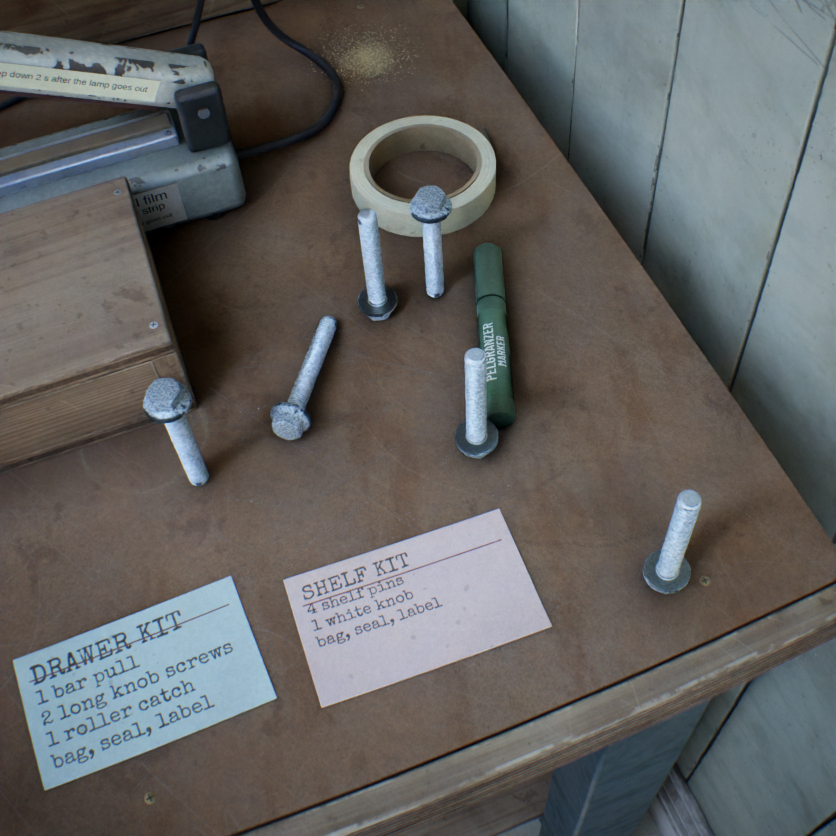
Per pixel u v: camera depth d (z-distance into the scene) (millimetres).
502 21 1001
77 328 586
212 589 553
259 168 780
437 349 664
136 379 591
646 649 530
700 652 528
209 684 517
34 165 684
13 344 579
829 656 744
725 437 617
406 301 691
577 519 583
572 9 841
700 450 612
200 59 693
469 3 1077
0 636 533
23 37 626
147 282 610
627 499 591
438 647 532
